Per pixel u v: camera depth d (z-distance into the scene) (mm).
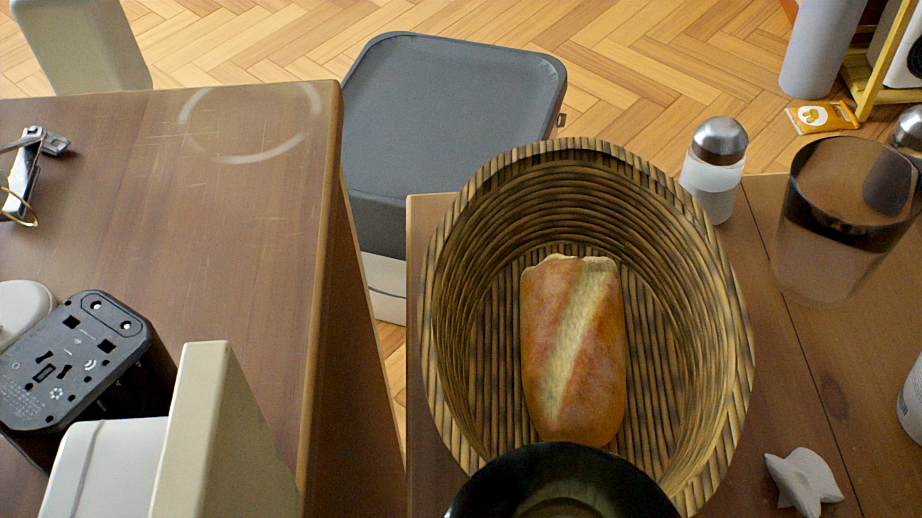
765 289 537
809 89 1748
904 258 549
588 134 1730
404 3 2068
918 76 1672
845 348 506
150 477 244
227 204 453
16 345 333
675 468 429
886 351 504
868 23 1805
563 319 463
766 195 591
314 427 374
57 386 320
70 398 318
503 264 541
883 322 517
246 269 422
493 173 519
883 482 450
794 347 508
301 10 2066
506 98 1304
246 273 421
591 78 1849
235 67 1926
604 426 438
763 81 1819
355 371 570
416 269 560
